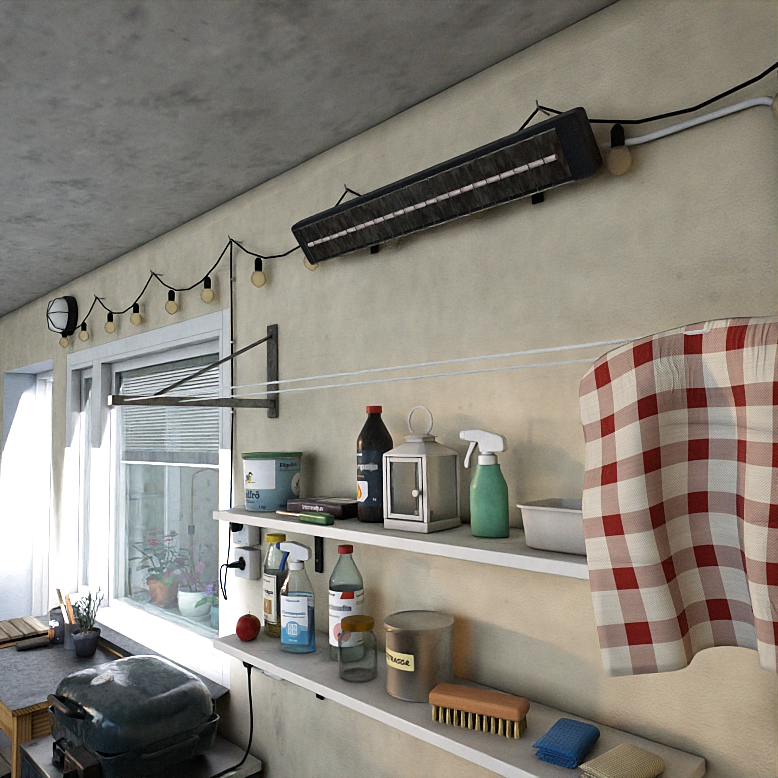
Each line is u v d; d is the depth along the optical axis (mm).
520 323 1267
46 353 3344
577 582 1160
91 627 2513
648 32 1103
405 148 1514
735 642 597
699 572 610
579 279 1179
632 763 931
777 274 950
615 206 1134
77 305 3040
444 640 1241
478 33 1228
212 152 1722
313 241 1540
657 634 582
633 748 973
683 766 968
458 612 1351
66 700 1797
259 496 1585
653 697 1056
